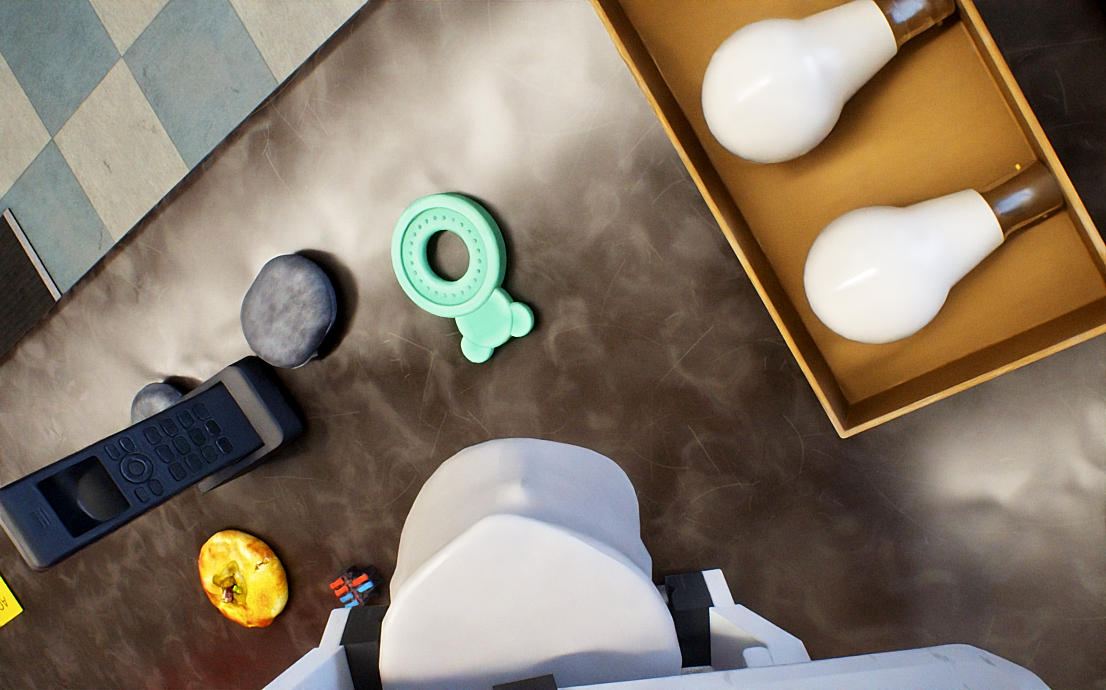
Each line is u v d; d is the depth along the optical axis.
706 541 0.454
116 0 1.598
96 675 0.737
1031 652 0.401
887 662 0.160
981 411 0.379
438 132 0.448
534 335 0.460
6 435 0.687
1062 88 0.332
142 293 0.574
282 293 0.496
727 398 0.426
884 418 0.358
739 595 0.455
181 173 1.655
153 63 1.605
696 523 0.453
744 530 0.443
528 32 0.413
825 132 0.334
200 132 1.607
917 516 0.404
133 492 0.458
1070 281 0.346
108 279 0.583
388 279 0.488
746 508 0.439
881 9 0.320
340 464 0.545
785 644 0.179
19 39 1.731
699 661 0.201
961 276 0.333
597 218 0.426
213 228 0.531
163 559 0.649
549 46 0.410
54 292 1.905
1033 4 0.328
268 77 1.508
